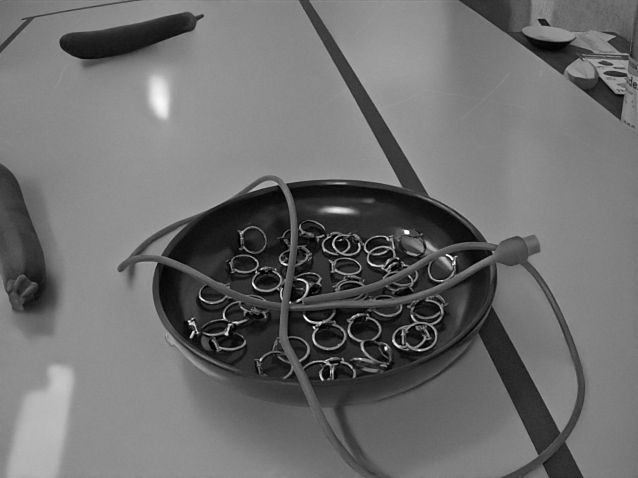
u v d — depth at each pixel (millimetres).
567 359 391
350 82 794
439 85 778
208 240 471
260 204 495
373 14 1063
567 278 459
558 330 414
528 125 677
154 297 391
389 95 755
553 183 573
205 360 346
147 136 692
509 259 390
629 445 331
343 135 668
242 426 362
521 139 649
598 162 605
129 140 687
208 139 676
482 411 362
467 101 734
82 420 366
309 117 710
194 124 711
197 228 462
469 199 555
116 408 374
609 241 494
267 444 350
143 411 372
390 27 994
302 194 502
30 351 416
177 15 970
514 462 330
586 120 687
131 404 377
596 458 327
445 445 344
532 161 609
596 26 1430
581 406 353
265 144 659
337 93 765
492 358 397
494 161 611
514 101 732
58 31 1124
